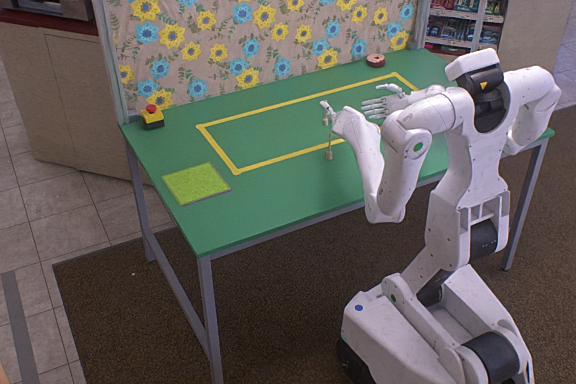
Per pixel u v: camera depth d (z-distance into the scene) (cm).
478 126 171.5
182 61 252.7
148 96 254.3
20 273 295.2
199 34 249.6
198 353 259.0
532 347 261.3
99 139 335.7
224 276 292.0
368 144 194.4
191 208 211.9
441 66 289.1
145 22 236.7
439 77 281.2
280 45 269.9
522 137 197.6
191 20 244.8
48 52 311.2
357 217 323.7
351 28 282.3
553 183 345.3
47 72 321.9
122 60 240.8
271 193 218.0
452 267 191.1
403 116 163.3
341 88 273.8
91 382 249.0
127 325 270.3
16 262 300.8
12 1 305.7
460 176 181.8
